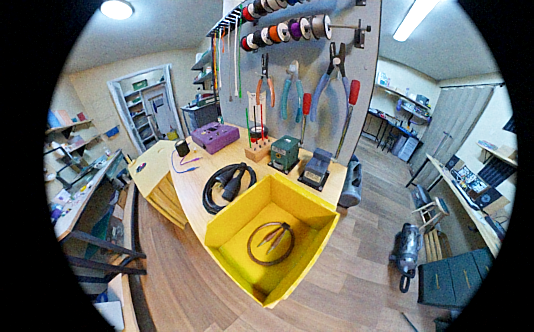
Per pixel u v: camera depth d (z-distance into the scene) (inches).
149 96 50.74
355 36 3.84
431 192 28.73
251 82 12.54
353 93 5.15
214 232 4.02
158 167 22.83
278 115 13.13
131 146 39.60
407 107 49.29
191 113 43.06
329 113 9.50
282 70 9.52
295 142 9.94
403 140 64.42
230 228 4.99
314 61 7.32
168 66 41.12
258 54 9.51
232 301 12.58
